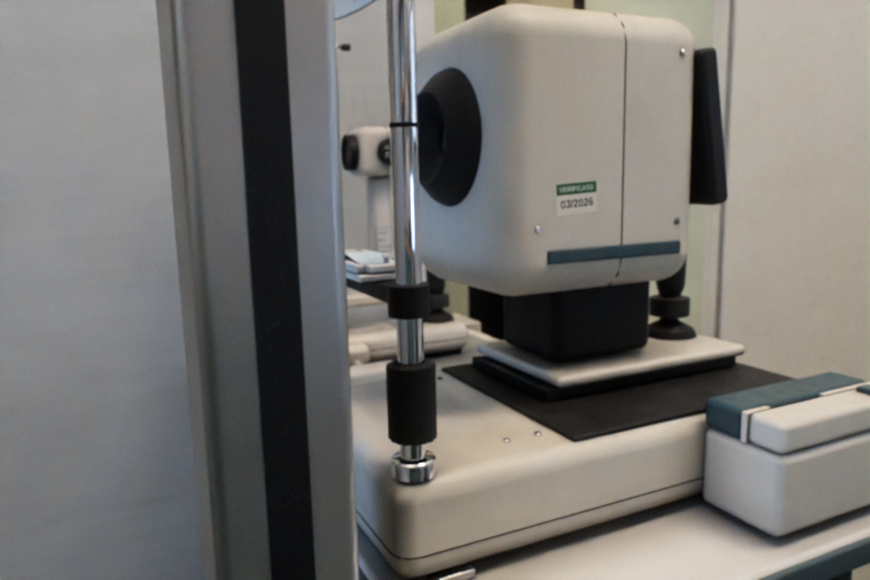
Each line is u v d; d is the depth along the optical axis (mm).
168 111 367
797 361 1668
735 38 1738
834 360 1584
